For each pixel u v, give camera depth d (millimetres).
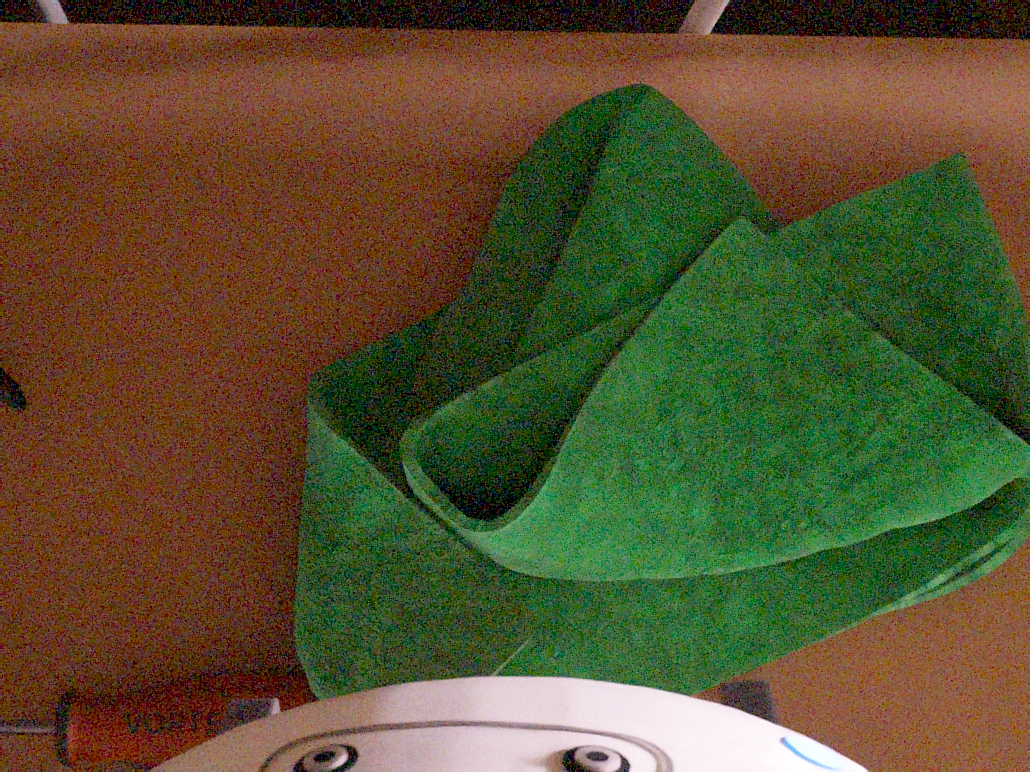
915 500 458
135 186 517
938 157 525
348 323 504
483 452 448
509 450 451
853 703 470
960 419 457
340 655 436
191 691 446
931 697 471
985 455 455
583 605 462
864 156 524
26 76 529
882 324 483
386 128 525
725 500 458
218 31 535
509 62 533
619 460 447
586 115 501
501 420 450
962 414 457
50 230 512
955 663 474
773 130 527
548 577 449
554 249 487
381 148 523
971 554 467
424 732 127
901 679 473
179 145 522
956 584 470
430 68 532
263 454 491
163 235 512
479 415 447
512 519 427
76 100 526
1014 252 515
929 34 651
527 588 461
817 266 482
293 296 506
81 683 469
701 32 539
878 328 482
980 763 466
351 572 442
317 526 453
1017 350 472
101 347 500
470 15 642
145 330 502
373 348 491
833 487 462
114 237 512
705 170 486
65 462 489
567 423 457
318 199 517
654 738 127
